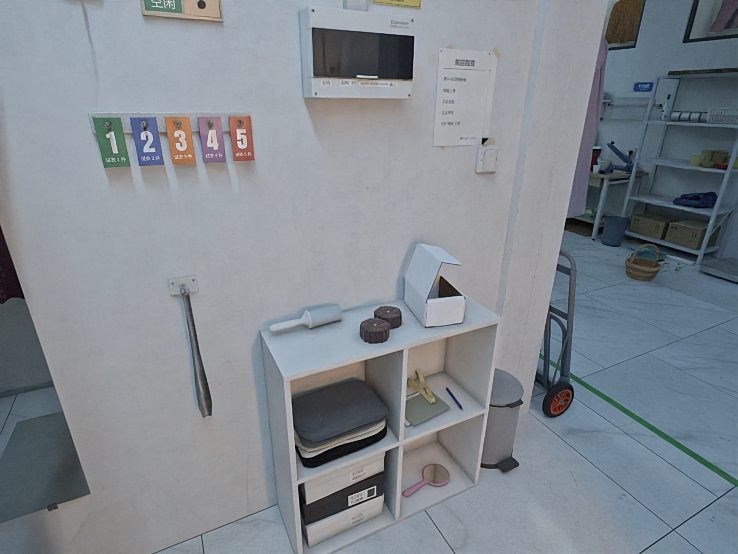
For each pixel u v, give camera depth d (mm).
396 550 1512
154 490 1407
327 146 1261
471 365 1640
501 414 1736
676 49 4438
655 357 2672
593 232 4888
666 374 2506
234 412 1440
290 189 1257
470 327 1407
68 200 1021
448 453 1904
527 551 1513
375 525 1580
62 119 962
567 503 1695
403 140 1368
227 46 1057
